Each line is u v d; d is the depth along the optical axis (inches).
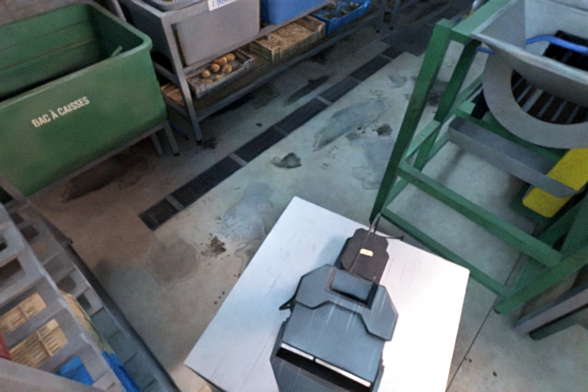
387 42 126.21
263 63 99.27
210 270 67.07
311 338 12.07
